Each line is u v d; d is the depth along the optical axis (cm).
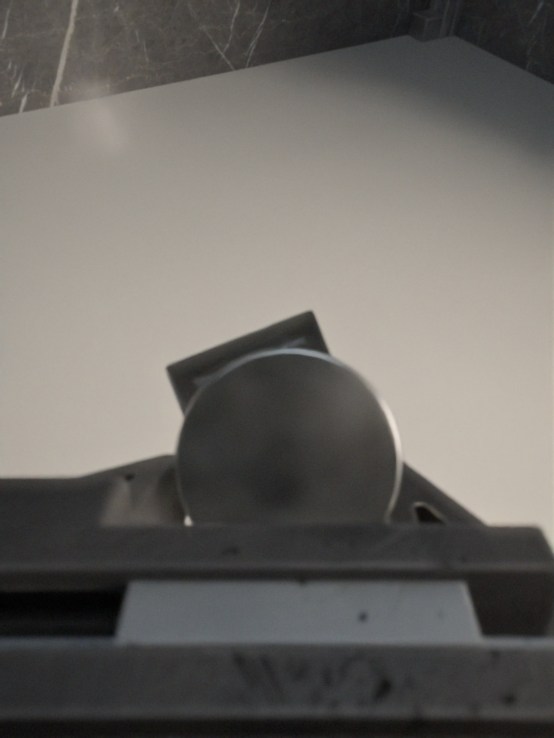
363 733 5.9
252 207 67.3
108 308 54.8
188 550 7.4
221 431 10.5
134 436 45.7
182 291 57.1
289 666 6.1
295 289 58.5
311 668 6.1
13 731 5.8
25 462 43.6
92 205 65.2
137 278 57.8
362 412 10.6
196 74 87.6
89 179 68.5
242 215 66.1
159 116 79.6
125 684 6.0
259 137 77.9
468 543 7.5
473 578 7.2
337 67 94.4
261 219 65.9
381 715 5.7
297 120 81.8
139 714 5.7
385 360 53.0
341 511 10.5
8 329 52.1
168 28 81.1
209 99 83.9
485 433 48.4
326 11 93.4
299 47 94.7
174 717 5.7
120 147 73.6
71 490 8.3
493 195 72.7
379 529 7.7
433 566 7.2
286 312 56.2
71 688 5.9
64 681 6.0
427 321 56.8
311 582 7.3
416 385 51.3
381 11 99.4
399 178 73.7
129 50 80.0
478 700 5.8
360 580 7.3
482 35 102.7
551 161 79.3
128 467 11.8
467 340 55.5
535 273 63.0
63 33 74.2
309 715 5.7
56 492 8.2
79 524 7.7
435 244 65.2
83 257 59.3
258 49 90.8
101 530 7.7
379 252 63.5
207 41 85.4
